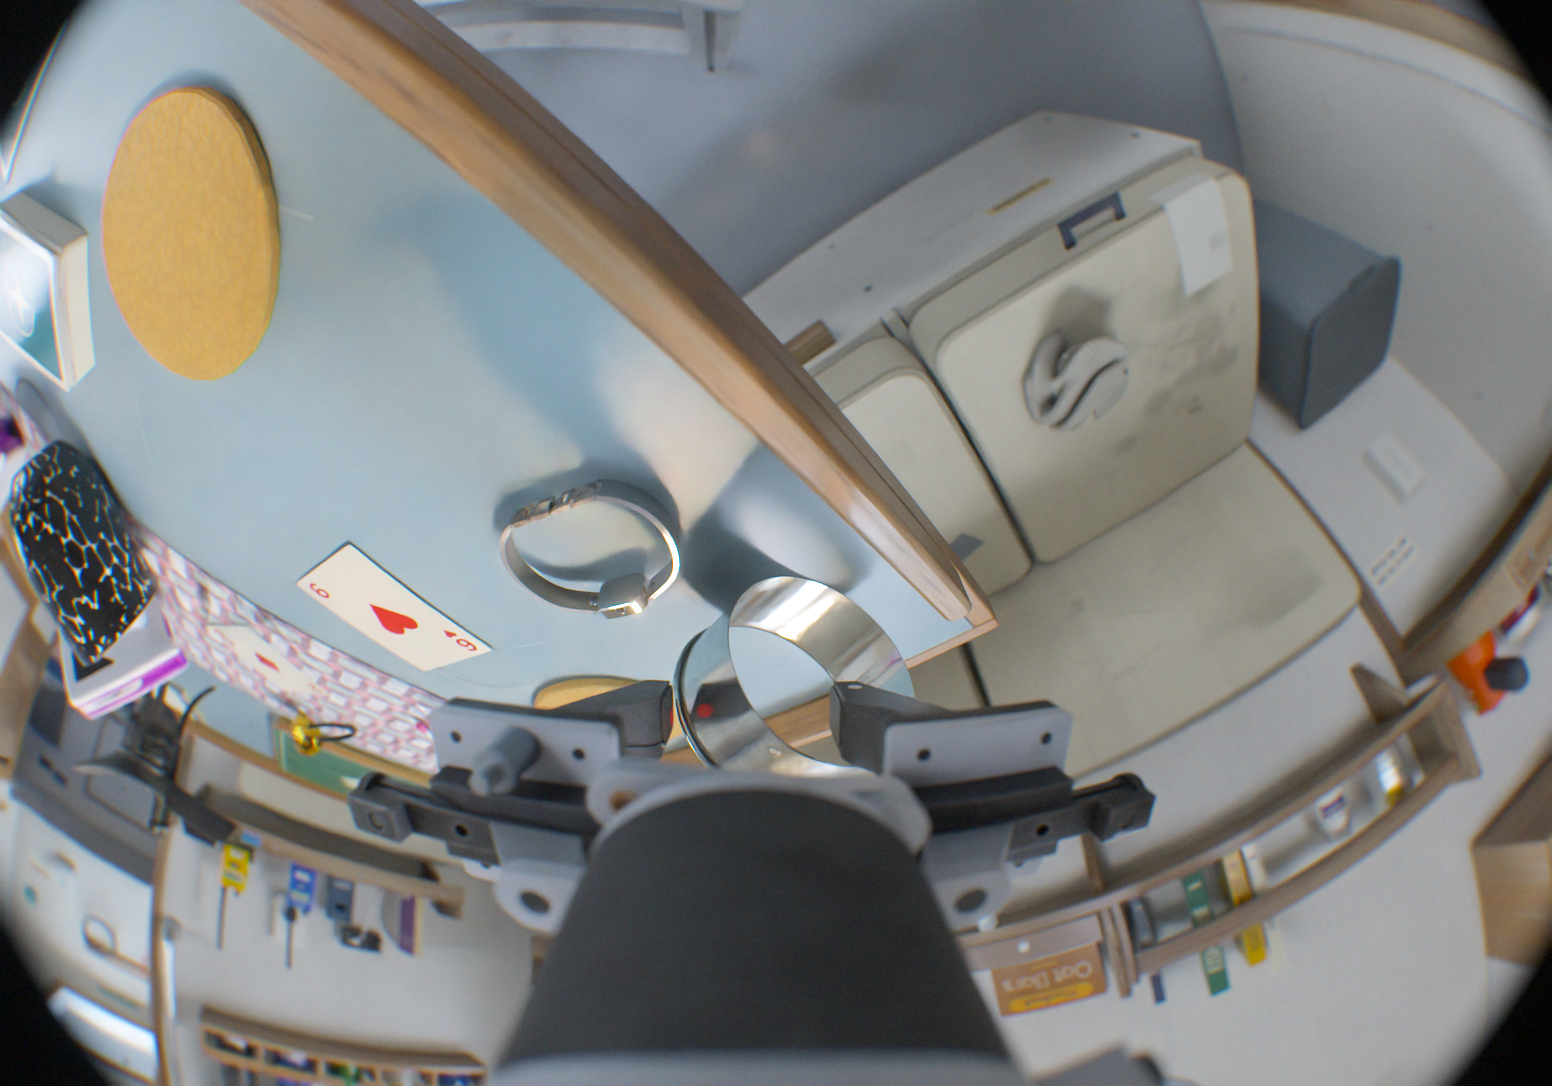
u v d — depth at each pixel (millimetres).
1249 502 539
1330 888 251
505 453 134
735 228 703
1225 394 483
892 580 205
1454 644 188
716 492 157
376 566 159
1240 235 321
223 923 330
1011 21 443
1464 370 243
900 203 638
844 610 206
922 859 77
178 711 292
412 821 74
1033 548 680
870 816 61
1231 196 291
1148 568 615
